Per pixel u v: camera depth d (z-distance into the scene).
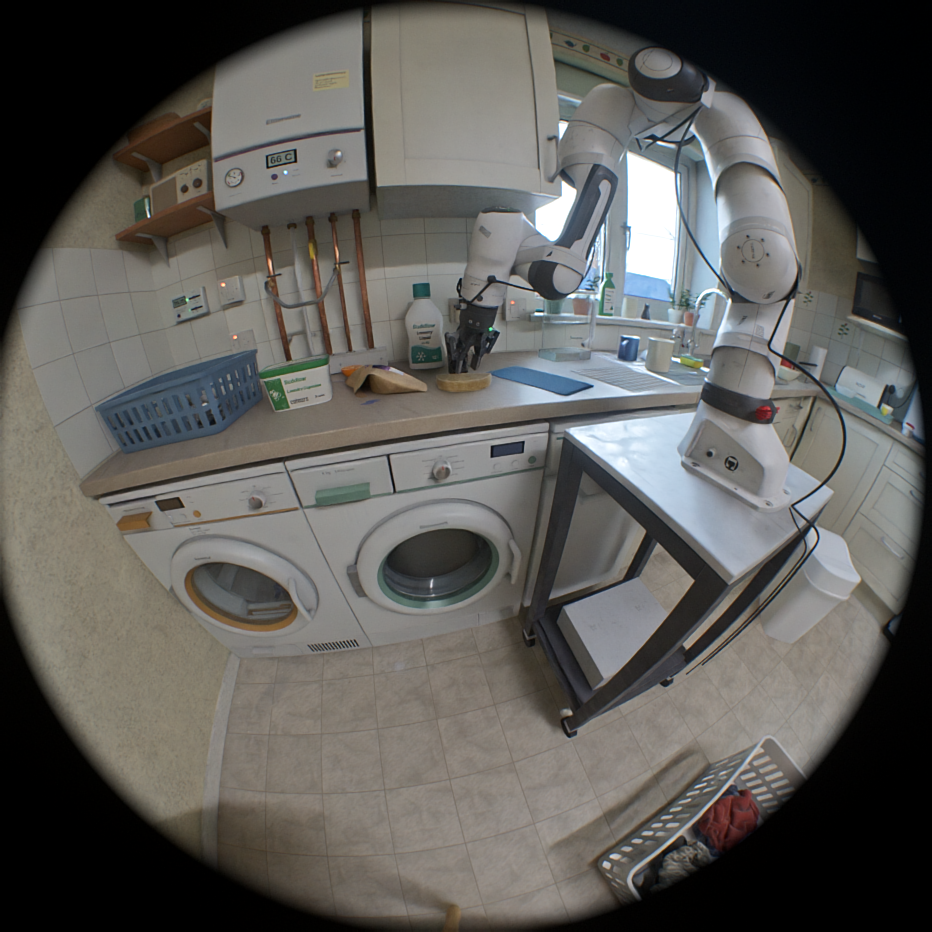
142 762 0.301
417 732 0.739
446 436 0.609
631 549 1.076
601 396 0.622
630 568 0.928
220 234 0.636
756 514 0.300
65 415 0.366
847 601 0.720
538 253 0.404
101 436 0.488
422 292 0.785
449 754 0.678
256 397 0.729
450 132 0.470
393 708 0.807
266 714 0.739
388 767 0.639
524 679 0.878
